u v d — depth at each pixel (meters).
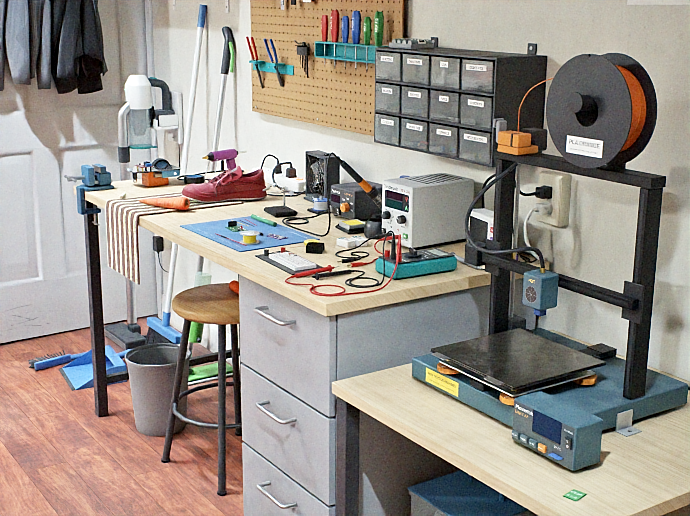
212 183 2.973
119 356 3.789
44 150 4.014
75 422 3.358
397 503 2.275
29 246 4.067
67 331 4.251
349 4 2.883
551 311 2.405
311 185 3.020
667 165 2.066
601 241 2.243
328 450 2.137
